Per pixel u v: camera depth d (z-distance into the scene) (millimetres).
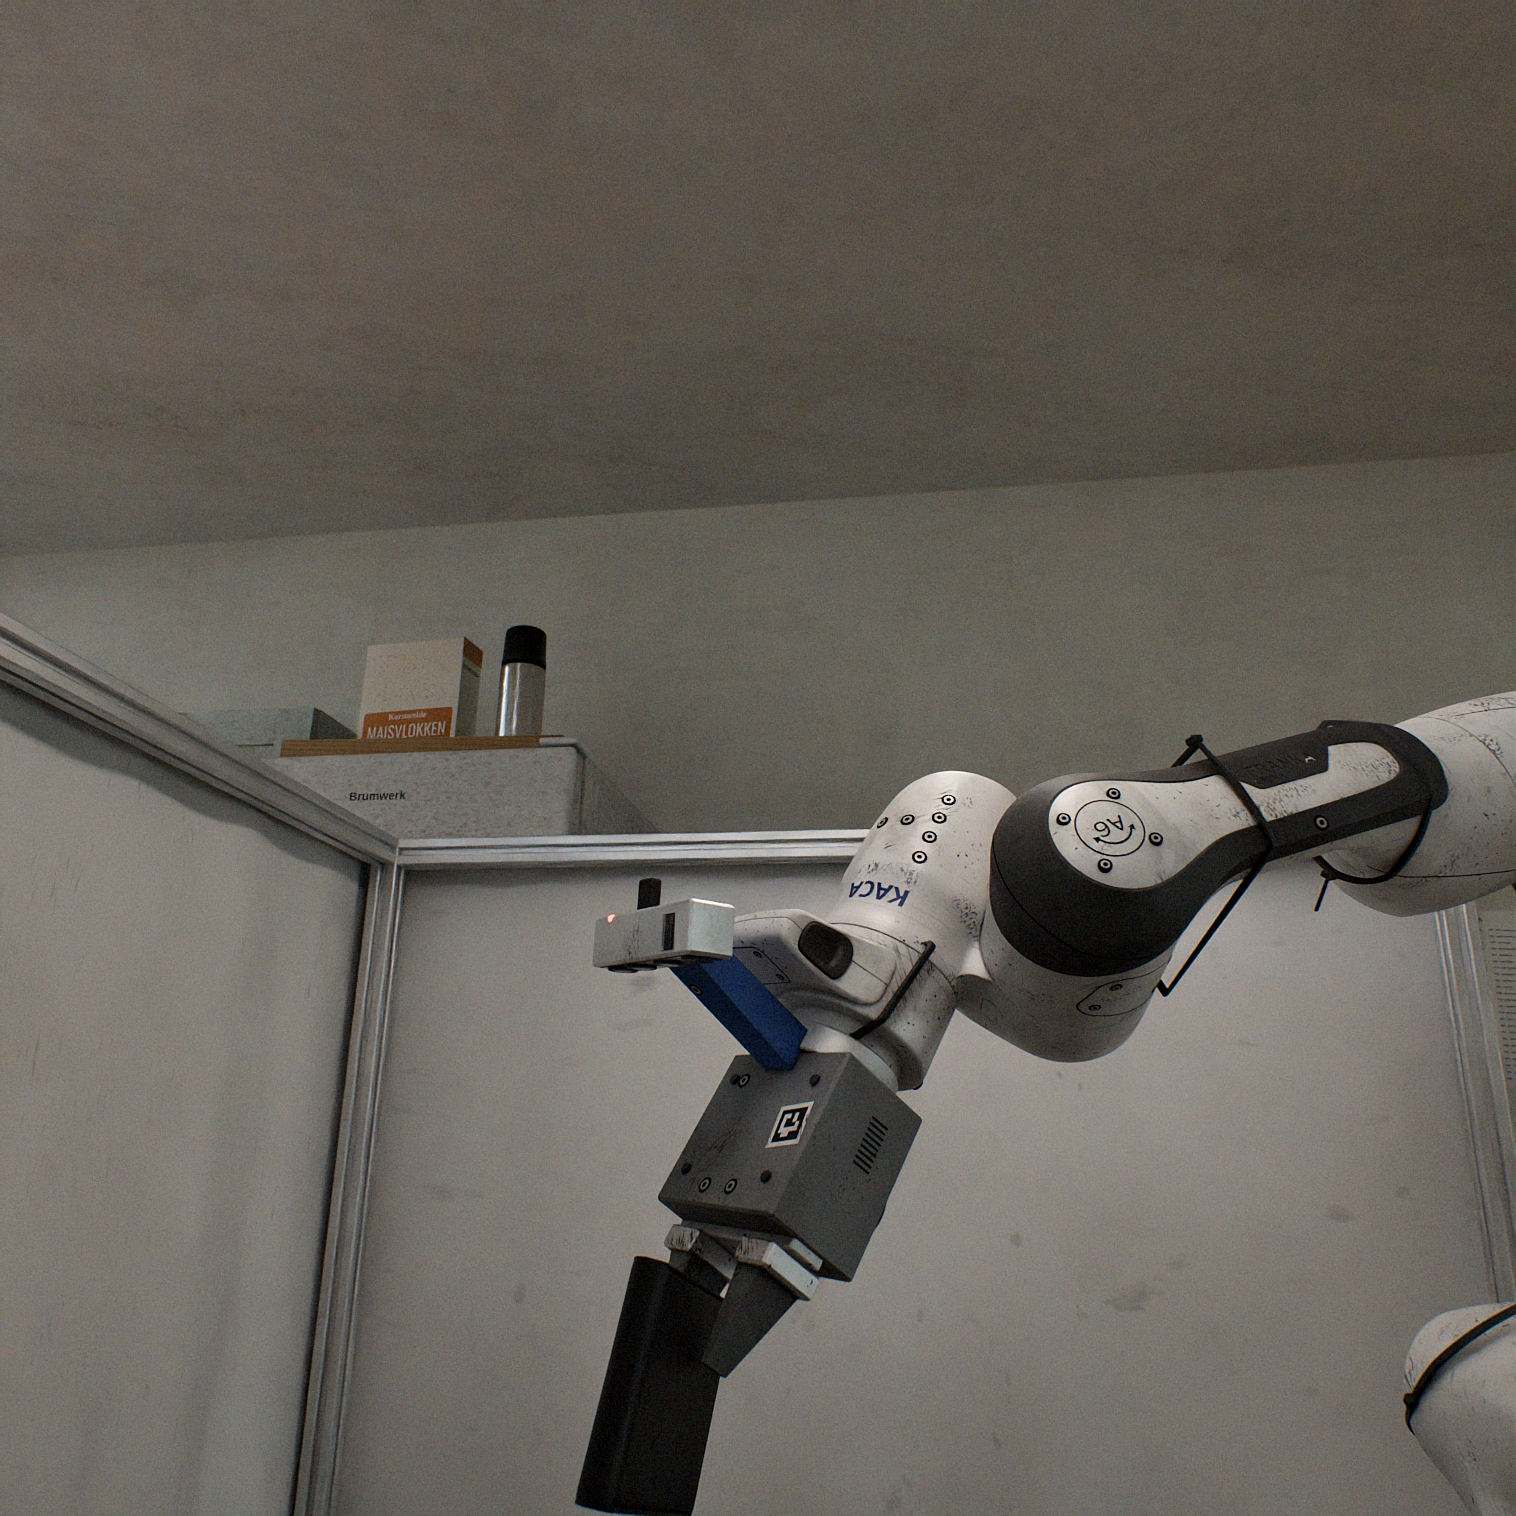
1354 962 1203
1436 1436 659
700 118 1645
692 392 2235
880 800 2365
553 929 1343
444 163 1728
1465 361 2105
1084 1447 1111
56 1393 881
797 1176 557
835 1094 579
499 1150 1283
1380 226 1808
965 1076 1231
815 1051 613
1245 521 2415
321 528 2753
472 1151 1288
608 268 1926
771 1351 1181
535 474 2516
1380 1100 1162
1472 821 659
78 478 2567
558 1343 1207
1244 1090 1181
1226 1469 1093
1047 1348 1137
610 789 1962
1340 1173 1148
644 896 609
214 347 2137
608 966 611
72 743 927
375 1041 1295
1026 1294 1155
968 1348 1156
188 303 2027
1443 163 1693
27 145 1712
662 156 1708
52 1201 886
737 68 1568
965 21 1497
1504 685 2233
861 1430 1141
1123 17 1487
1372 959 1202
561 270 1933
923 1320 1169
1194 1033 1208
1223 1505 1086
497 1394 1208
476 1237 1261
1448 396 2201
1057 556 2459
